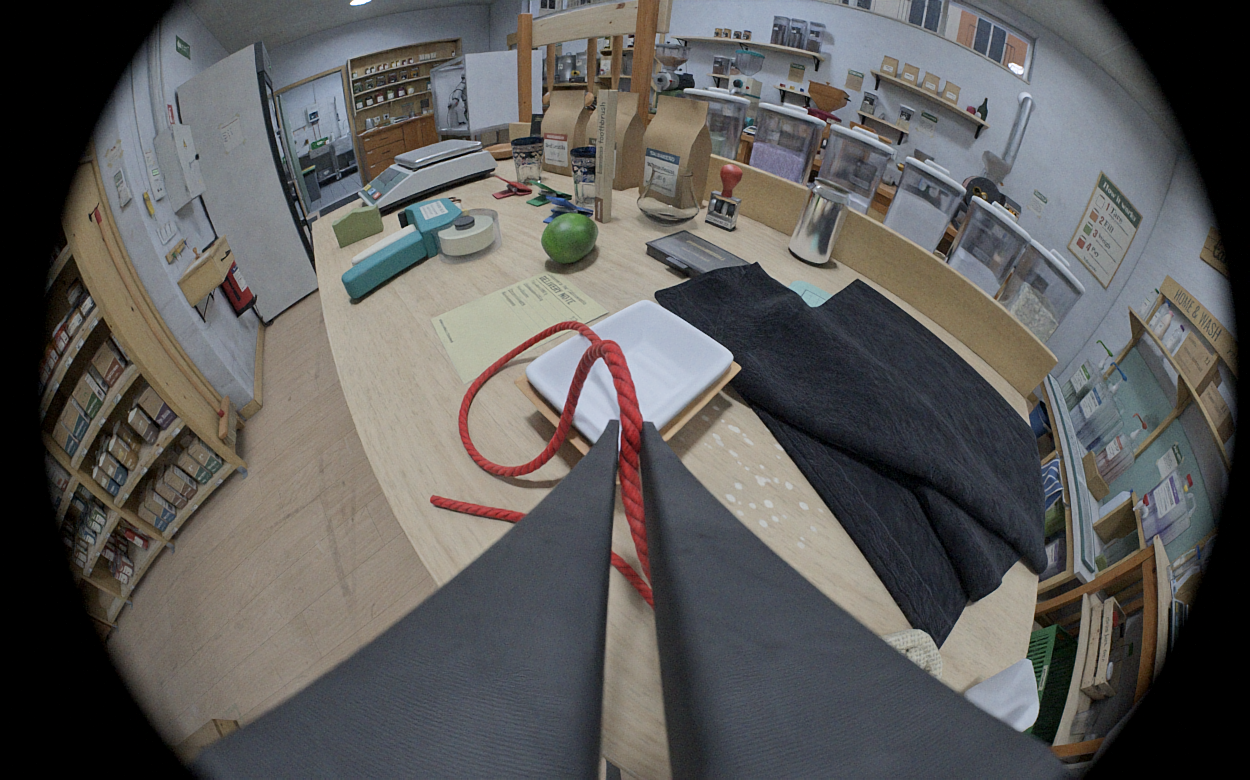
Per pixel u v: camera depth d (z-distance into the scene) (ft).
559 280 1.151
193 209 1.819
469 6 8.575
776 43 5.257
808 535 0.621
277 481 2.857
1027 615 0.365
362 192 1.758
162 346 1.287
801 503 0.669
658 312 0.818
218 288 2.838
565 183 1.941
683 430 0.783
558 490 0.171
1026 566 0.474
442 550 0.541
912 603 0.480
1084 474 2.003
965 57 2.584
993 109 2.925
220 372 2.614
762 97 6.896
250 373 3.519
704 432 0.784
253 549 2.119
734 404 0.846
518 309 1.029
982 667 0.321
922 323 1.261
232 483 2.542
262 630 1.504
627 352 0.826
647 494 0.229
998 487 0.615
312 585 2.193
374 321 0.957
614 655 0.455
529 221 1.498
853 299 1.255
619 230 1.466
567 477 0.191
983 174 3.947
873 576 0.548
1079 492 1.805
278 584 2.004
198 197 1.945
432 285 1.106
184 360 1.854
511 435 0.734
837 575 0.557
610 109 1.097
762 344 0.935
